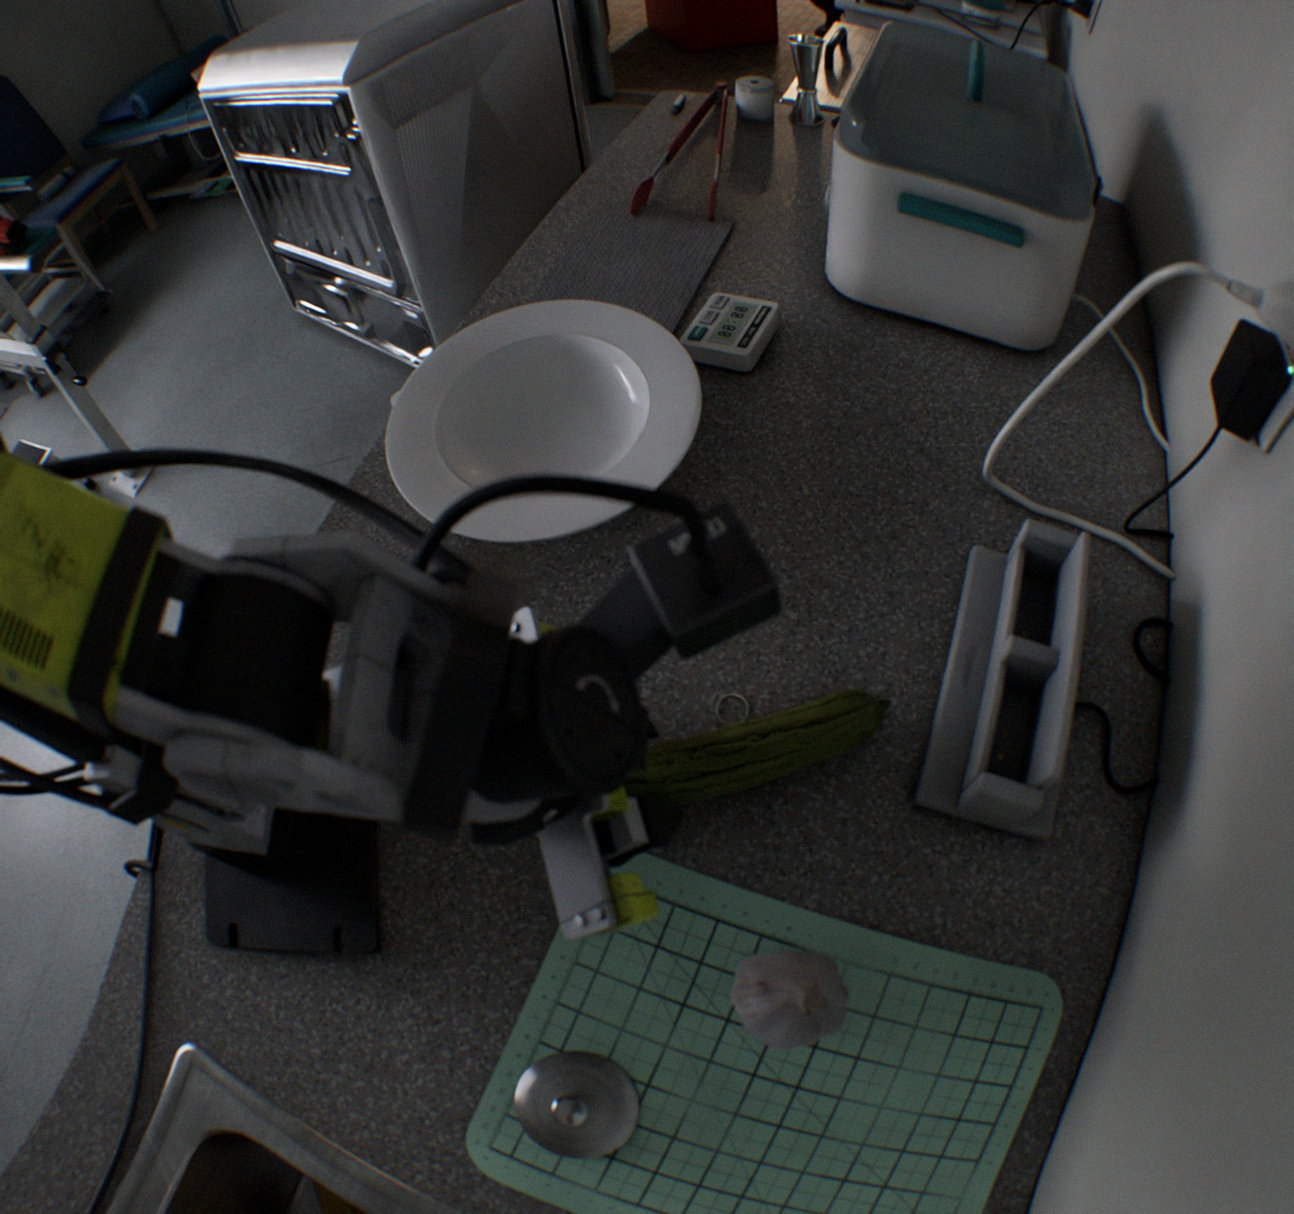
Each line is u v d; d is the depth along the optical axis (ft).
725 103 2.597
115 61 7.996
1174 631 1.443
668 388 1.767
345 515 1.850
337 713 0.757
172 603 5.445
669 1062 1.190
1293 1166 0.560
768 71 8.893
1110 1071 0.940
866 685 1.509
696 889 1.343
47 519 0.630
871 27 4.040
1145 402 1.766
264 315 7.115
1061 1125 0.996
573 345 1.920
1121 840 1.276
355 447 5.977
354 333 6.275
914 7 3.863
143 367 7.098
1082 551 1.328
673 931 1.309
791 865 1.356
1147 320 1.986
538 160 5.292
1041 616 1.493
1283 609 0.920
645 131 2.649
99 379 7.202
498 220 5.337
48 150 7.430
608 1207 1.046
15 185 6.095
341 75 3.535
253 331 7.004
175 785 0.964
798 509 1.725
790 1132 1.097
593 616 0.971
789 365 1.943
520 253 2.297
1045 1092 1.050
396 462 1.736
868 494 1.727
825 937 1.273
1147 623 1.479
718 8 8.781
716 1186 1.054
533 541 1.593
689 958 1.282
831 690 1.512
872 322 2.002
